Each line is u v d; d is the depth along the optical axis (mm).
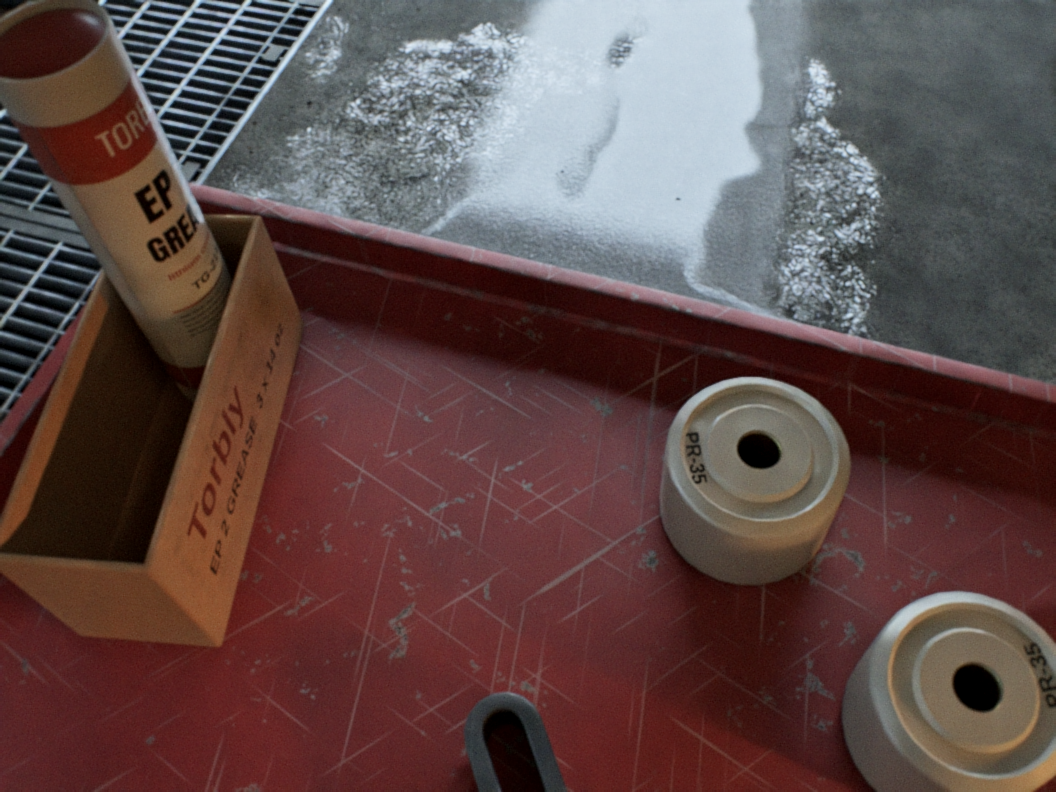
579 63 1836
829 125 1725
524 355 581
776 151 1695
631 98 1779
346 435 557
